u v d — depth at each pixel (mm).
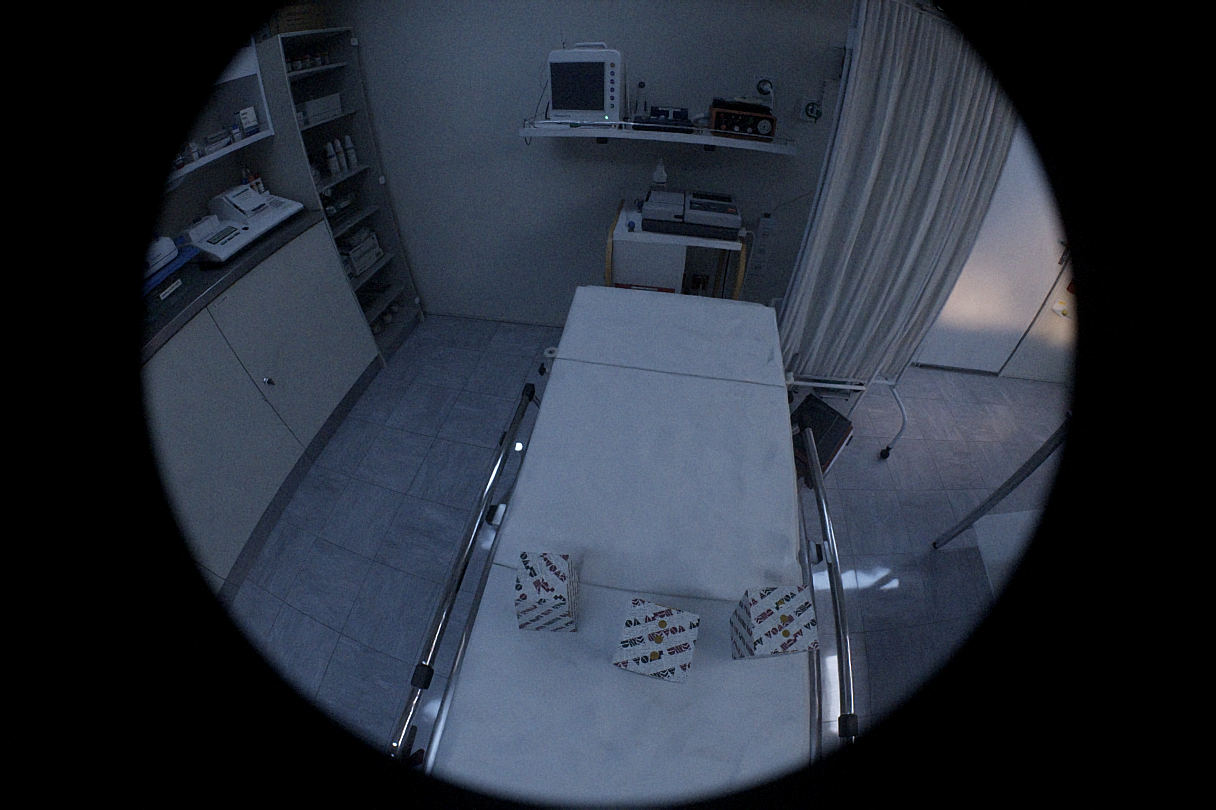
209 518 894
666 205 1282
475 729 420
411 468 1522
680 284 1406
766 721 428
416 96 1520
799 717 425
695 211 1250
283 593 1024
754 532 689
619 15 1227
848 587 1124
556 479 775
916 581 1091
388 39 1342
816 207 1105
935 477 1436
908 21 665
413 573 1179
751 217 1683
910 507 1340
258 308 1138
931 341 1901
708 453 801
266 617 935
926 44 686
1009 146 811
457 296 2266
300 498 1347
